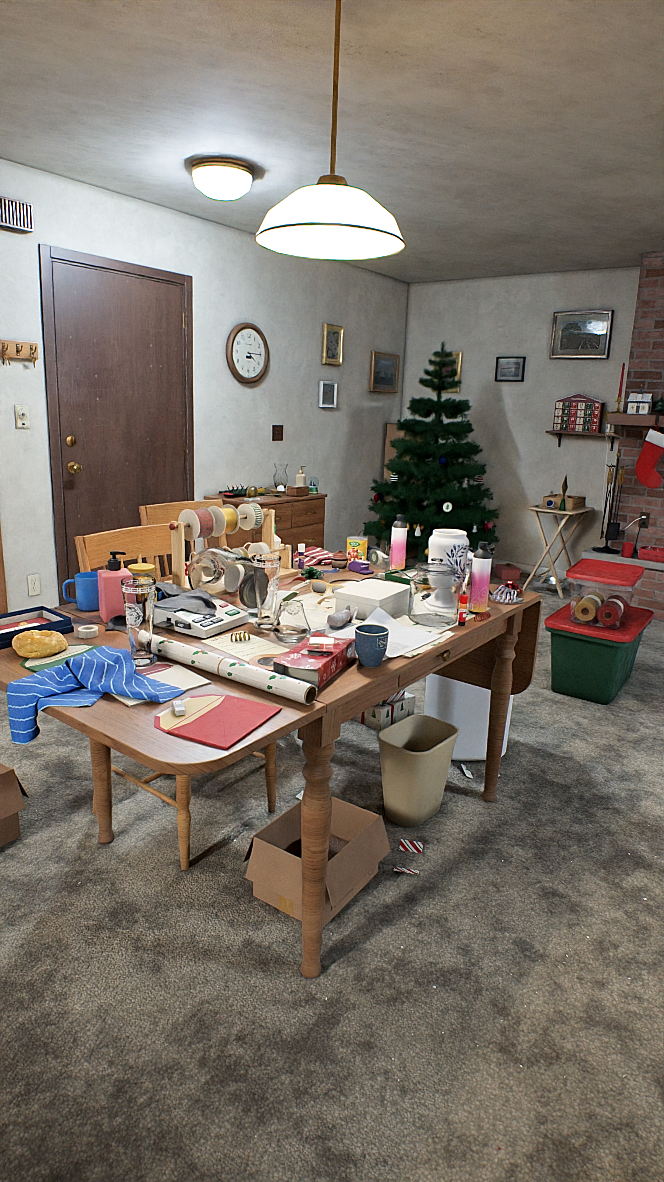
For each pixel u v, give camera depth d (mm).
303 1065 1411
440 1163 1225
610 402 5293
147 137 2911
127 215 3797
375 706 2944
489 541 5143
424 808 2258
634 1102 1349
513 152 2928
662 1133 1286
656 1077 1404
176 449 4384
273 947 1728
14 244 3335
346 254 2020
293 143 2933
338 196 1679
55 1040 1439
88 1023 1485
